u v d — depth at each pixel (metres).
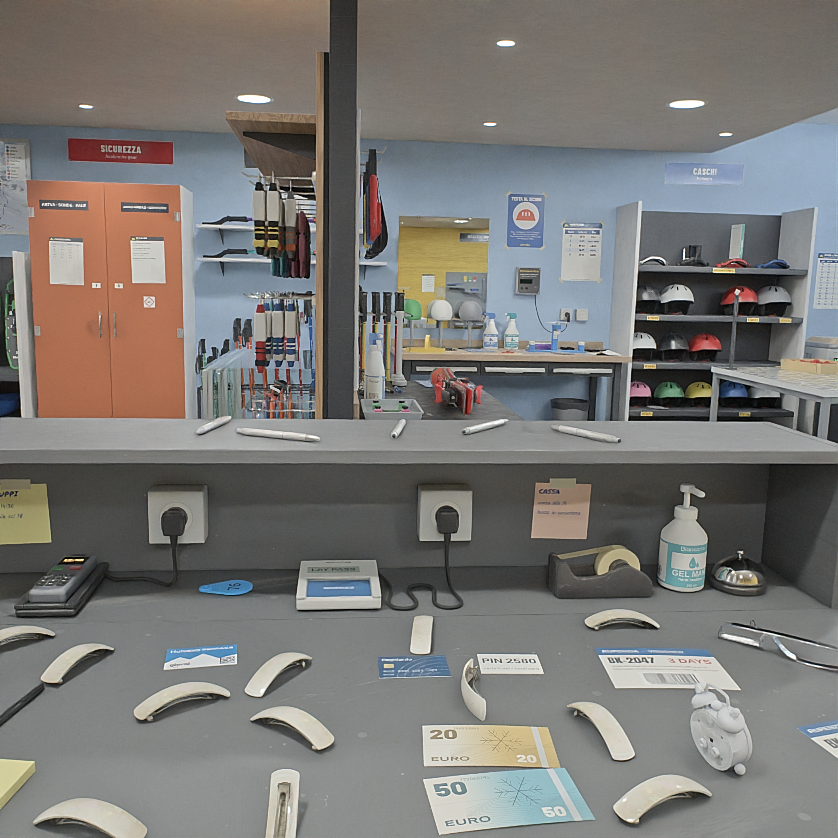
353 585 1.180
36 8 3.070
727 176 5.907
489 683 0.938
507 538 1.330
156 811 0.698
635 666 0.986
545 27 3.159
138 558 1.274
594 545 1.348
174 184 5.540
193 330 5.626
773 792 0.744
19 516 1.245
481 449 1.098
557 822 0.695
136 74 4.014
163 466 1.255
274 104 4.612
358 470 1.287
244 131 2.493
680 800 0.729
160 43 3.484
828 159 5.967
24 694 0.889
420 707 0.881
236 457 1.064
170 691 0.858
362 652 1.010
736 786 0.752
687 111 4.556
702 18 3.016
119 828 0.650
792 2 2.831
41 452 1.037
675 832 0.685
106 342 5.223
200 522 1.233
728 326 6.085
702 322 6.060
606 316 5.989
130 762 0.768
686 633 1.088
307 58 3.664
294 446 1.090
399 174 5.678
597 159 5.799
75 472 1.243
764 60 3.536
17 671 0.941
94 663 0.965
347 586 1.176
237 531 1.283
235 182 5.577
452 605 1.151
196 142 5.511
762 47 3.351
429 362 5.333
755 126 4.918
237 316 5.723
